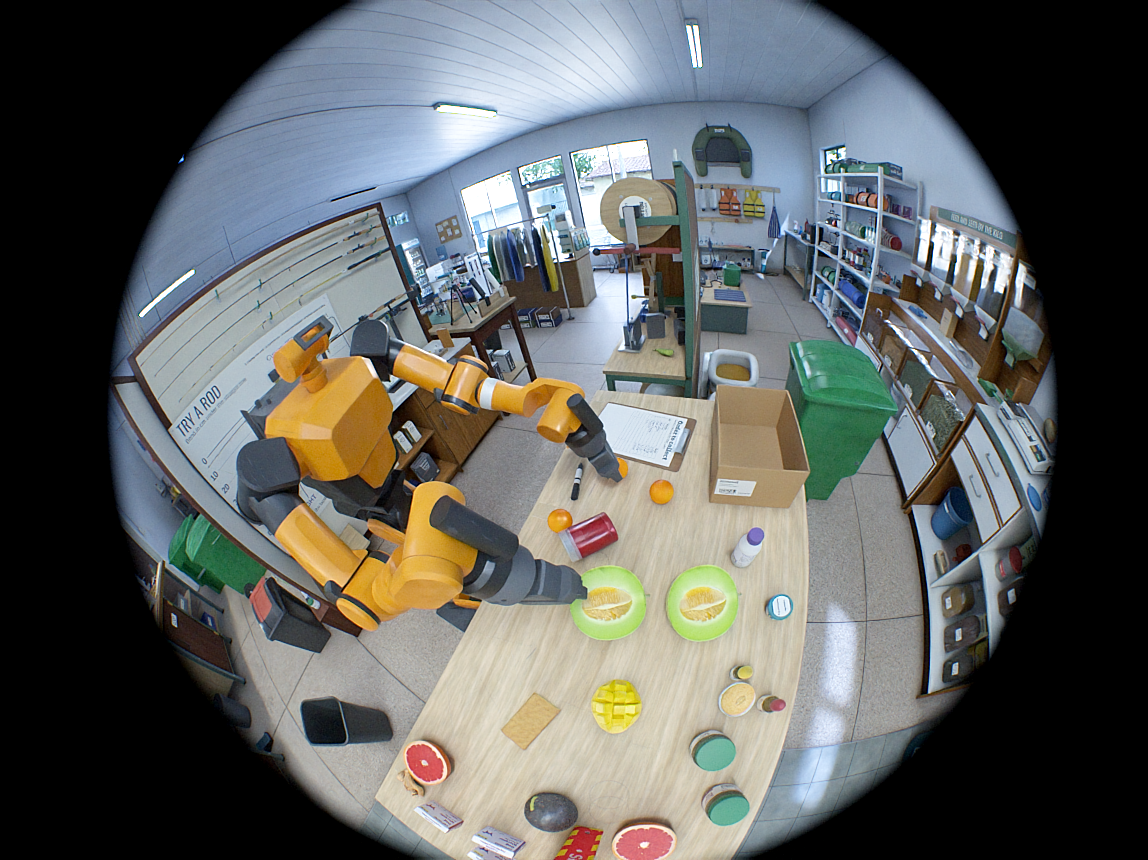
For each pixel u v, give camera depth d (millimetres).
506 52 1265
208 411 679
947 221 673
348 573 331
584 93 2640
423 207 6093
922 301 1278
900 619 663
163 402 401
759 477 579
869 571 949
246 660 719
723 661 401
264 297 918
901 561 882
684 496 723
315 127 1094
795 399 1249
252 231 2078
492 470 2102
